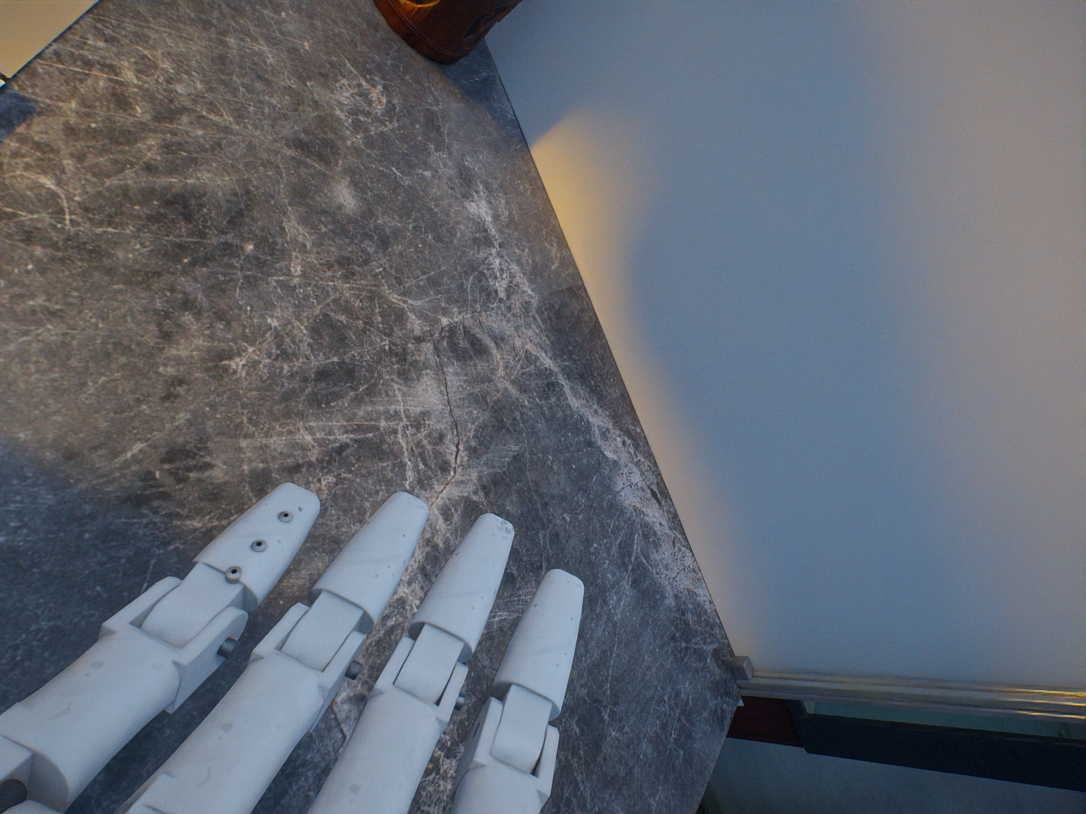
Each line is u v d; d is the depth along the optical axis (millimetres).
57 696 72
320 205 364
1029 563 451
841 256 449
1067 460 415
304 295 341
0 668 210
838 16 399
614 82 498
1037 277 389
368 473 345
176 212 296
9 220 243
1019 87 362
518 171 543
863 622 546
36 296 244
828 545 538
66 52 274
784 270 475
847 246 444
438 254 435
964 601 488
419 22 446
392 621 334
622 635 497
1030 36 351
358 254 378
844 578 541
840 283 456
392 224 407
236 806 72
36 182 253
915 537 492
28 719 69
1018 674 485
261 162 340
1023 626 470
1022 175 375
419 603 351
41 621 221
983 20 360
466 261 457
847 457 500
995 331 412
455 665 106
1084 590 437
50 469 234
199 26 330
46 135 260
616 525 529
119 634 83
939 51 376
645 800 469
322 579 107
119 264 270
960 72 374
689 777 524
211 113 323
